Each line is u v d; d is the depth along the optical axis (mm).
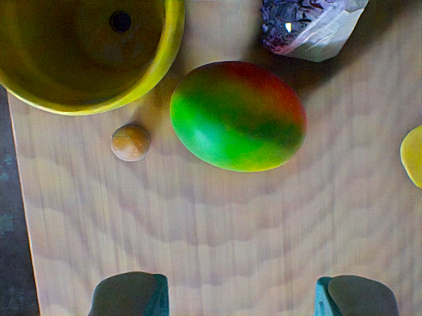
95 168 341
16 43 258
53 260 359
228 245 342
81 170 342
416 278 333
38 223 354
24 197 352
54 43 288
